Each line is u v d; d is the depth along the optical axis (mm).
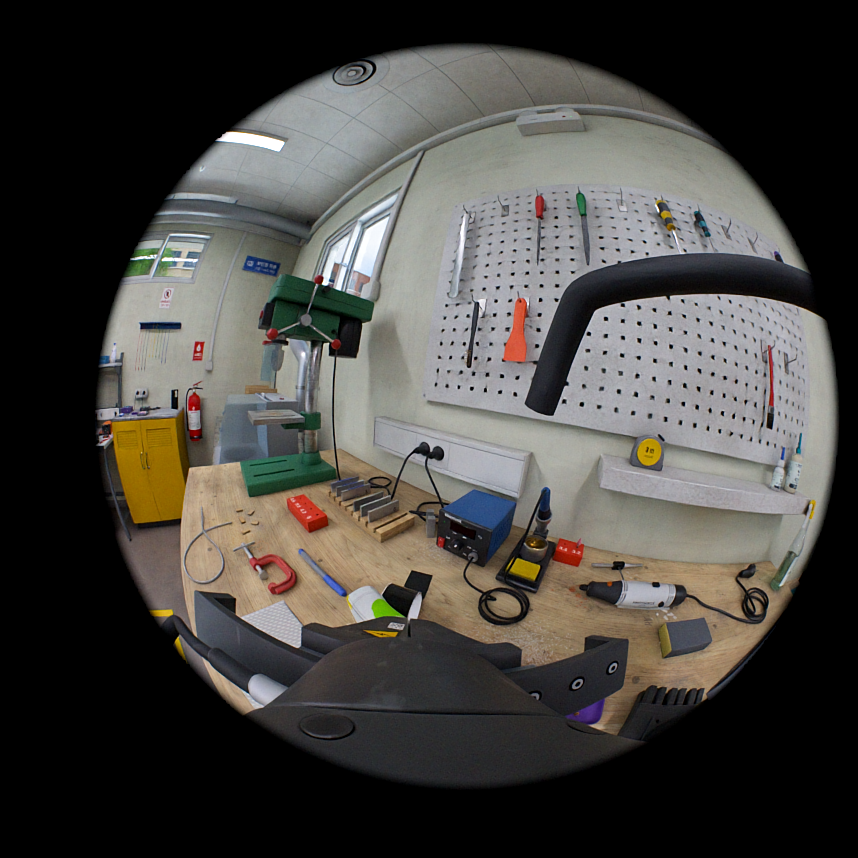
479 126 473
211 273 809
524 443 528
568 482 477
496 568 374
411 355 697
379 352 778
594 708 67
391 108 329
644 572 315
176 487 624
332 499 495
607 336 419
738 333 221
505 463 500
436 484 665
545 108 273
